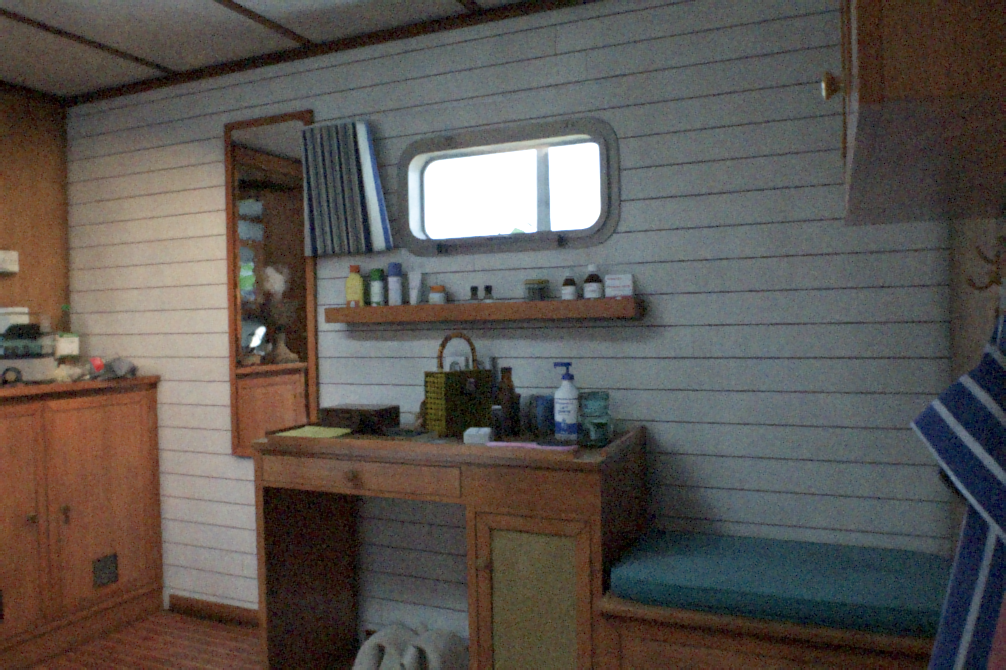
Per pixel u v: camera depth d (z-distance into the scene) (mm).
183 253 2801
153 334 2873
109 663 2412
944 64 558
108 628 2661
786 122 1955
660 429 2106
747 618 1545
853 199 1067
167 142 2822
